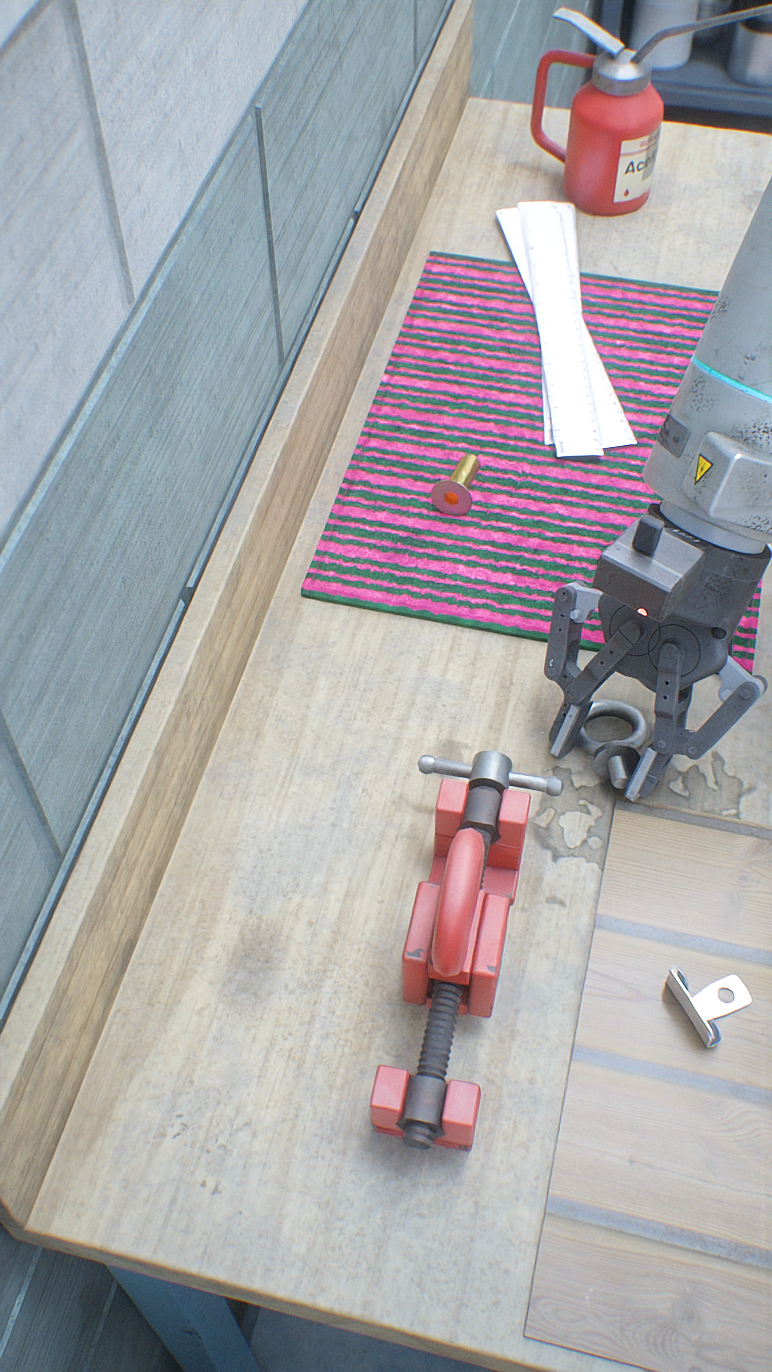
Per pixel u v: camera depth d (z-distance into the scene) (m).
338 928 0.781
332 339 0.959
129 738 0.758
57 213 0.550
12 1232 0.698
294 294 0.917
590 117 1.136
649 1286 0.660
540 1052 0.735
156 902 0.793
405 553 0.952
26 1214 0.679
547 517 0.971
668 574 0.671
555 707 0.875
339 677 0.892
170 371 0.712
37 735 0.631
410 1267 0.669
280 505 0.905
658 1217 0.679
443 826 0.766
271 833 0.820
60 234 0.556
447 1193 0.691
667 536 0.694
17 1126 0.643
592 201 1.189
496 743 0.858
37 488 0.588
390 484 0.993
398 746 0.858
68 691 0.658
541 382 1.059
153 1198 0.691
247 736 0.864
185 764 0.802
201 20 0.662
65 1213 0.687
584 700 0.821
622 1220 0.679
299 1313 0.679
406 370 1.070
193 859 0.810
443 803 0.755
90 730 0.697
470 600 0.925
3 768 0.608
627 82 1.112
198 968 0.767
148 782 0.740
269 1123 0.713
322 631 0.915
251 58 0.743
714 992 0.749
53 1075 0.679
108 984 0.738
